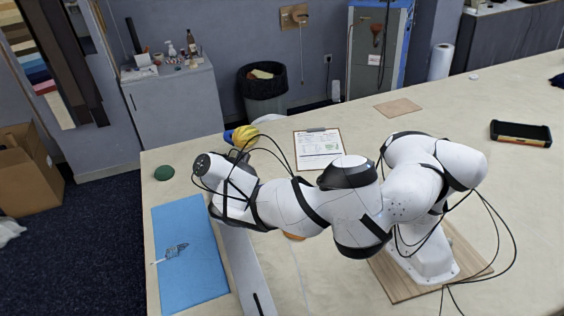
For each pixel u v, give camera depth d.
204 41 2.992
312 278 1.051
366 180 0.655
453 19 3.250
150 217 1.308
